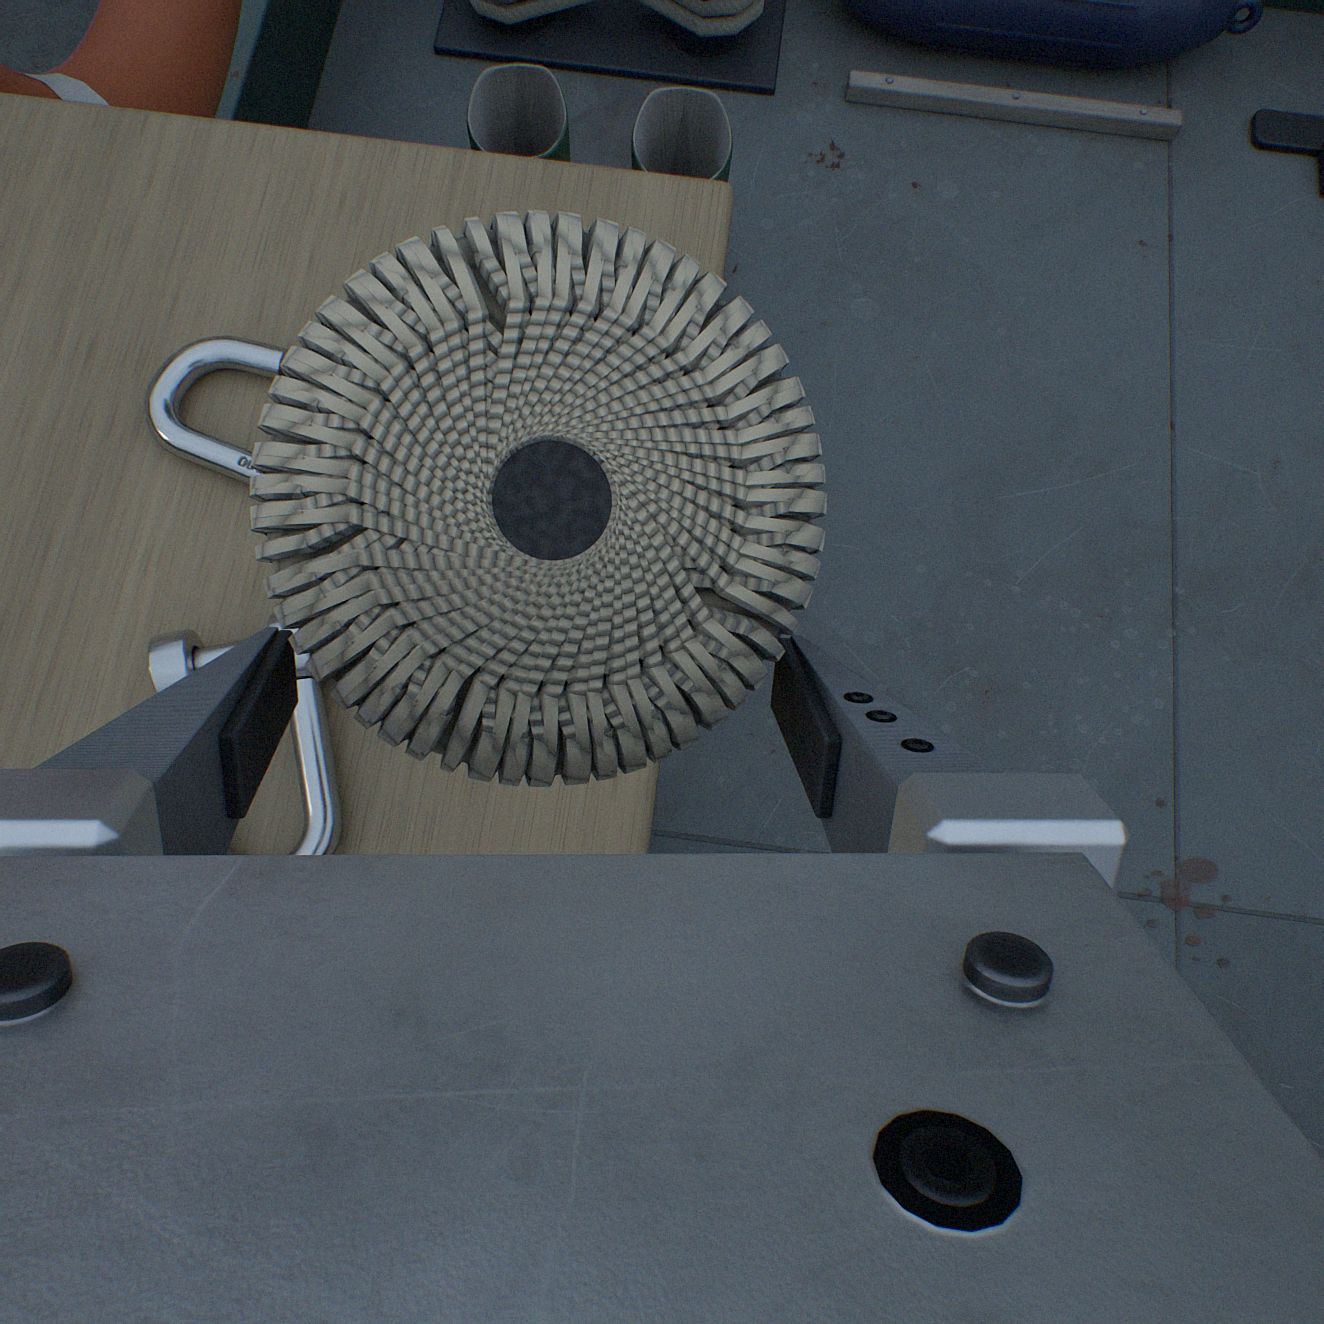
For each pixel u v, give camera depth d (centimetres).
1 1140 6.3
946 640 122.1
